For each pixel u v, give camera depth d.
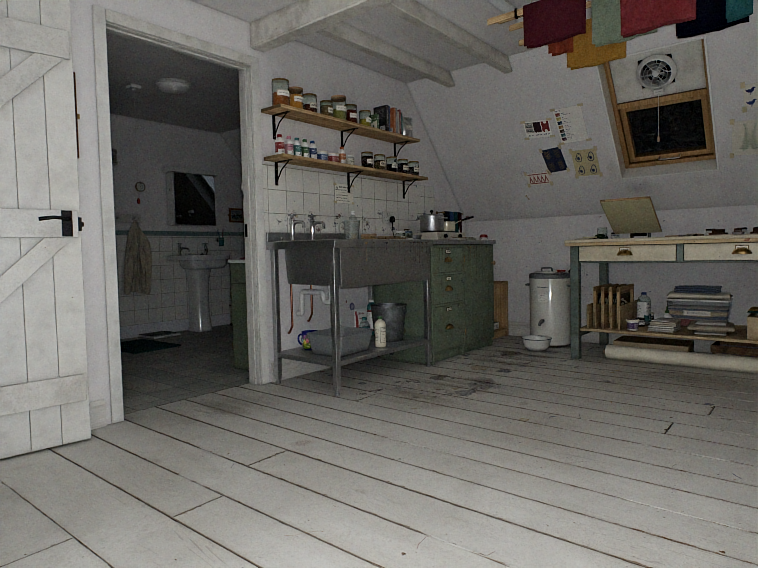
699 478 1.891
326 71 3.812
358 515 1.682
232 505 1.769
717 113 3.548
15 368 2.235
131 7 2.726
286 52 3.523
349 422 2.601
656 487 1.828
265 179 3.390
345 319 3.997
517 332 5.042
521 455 2.138
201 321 5.804
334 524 1.630
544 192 4.649
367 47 3.491
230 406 2.922
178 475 2.021
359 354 3.274
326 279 3.127
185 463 2.135
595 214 4.555
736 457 2.068
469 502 1.751
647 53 3.637
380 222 4.290
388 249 3.394
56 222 2.310
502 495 1.795
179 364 4.073
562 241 4.746
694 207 4.084
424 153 4.775
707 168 3.847
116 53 3.731
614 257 3.747
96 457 2.223
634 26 2.322
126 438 2.446
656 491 1.799
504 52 3.883
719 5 2.440
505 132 4.420
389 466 2.059
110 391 2.655
